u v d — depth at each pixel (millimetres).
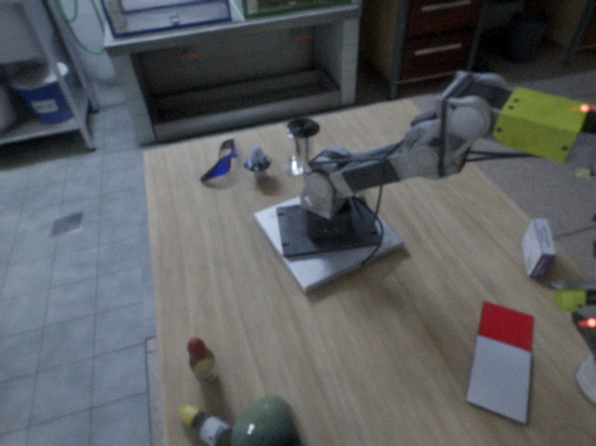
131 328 1674
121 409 1448
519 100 465
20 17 2034
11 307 1770
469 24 2646
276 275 747
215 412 582
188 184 939
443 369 612
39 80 2284
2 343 1650
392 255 768
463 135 484
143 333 1656
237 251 791
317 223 735
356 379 606
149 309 1735
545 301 686
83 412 1446
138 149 2564
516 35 3063
